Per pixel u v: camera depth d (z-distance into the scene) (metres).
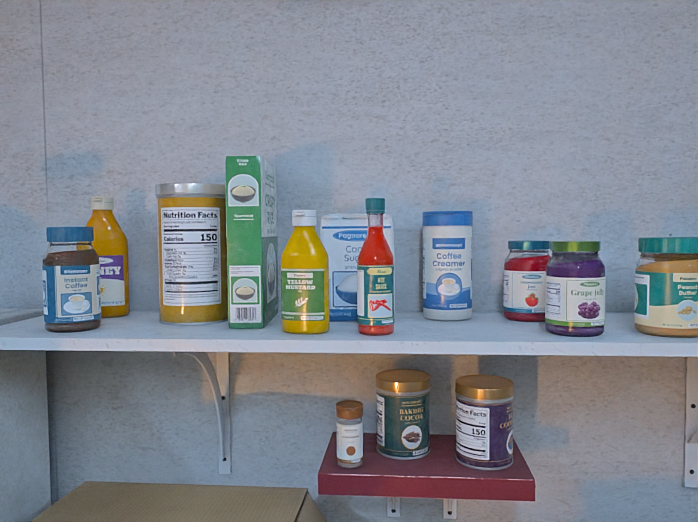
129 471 1.191
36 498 1.107
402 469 0.963
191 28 1.133
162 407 1.177
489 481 0.925
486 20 1.083
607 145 1.075
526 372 1.109
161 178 1.154
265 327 0.951
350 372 1.139
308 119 1.122
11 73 1.170
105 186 1.165
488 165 1.096
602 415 1.100
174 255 0.974
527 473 0.942
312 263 0.871
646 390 1.091
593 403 1.101
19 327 0.973
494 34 1.083
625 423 1.097
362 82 1.109
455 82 1.093
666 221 1.072
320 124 1.120
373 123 1.111
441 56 1.093
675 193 1.068
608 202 1.080
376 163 1.114
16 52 1.167
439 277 0.995
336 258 0.987
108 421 1.189
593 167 1.079
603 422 1.101
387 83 1.105
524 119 1.086
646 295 0.849
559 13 1.071
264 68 1.124
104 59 1.152
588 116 1.075
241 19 1.123
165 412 1.177
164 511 0.984
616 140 1.073
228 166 0.921
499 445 0.957
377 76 1.106
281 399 1.154
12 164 1.180
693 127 1.060
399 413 1.001
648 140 1.068
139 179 1.158
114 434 1.189
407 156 1.108
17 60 1.168
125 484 1.099
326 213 1.128
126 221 1.164
